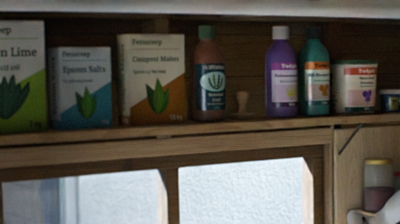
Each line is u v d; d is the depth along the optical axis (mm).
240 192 4952
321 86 2723
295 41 2910
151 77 2418
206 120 2519
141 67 2400
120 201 4547
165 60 2437
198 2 1204
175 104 2462
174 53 2450
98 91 2341
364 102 2798
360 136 2981
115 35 2554
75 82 2299
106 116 2360
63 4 1100
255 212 5017
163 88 2439
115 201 4532
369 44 3086
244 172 4959
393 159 3070
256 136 2764
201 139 2655
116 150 2503
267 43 2850
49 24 2441
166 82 2443
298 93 2753
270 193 5066
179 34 2454
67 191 4425
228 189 4907
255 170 4999
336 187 2938
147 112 2419
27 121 2220
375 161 2894
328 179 2949
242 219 4971
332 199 2947
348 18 2936
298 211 5184
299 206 5186
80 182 4418
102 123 2354
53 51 2283
